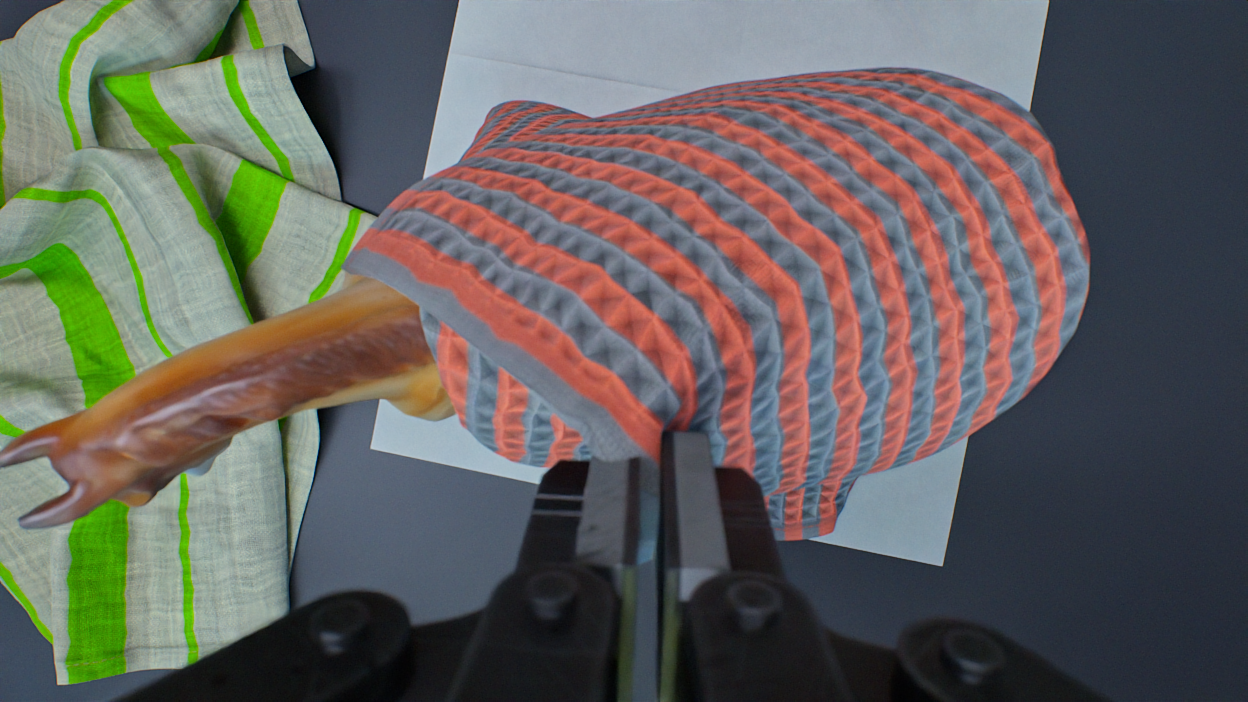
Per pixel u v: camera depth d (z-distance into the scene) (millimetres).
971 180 144
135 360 285
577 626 69
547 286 122
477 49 281
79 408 260
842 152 141
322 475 282
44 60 251
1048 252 147
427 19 282
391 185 282
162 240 257
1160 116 266
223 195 272
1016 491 268
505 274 129
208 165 265
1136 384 266
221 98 257
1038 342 154
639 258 121
